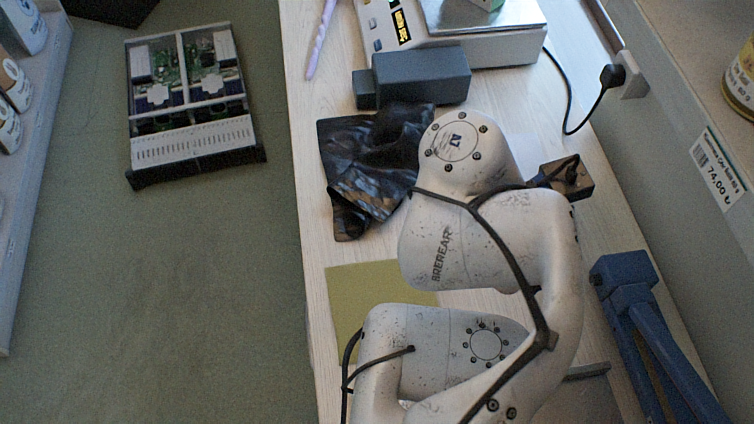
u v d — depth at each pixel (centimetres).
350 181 97.8
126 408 156.9
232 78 223.0
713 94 46.6
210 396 159.3
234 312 173.3
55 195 195.5
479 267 41.6
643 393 79.5
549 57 121.4
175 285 177.8
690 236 89.3
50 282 177.4
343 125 108.2
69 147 207.2
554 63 120.4
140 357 165.0
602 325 88.3
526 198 41.1
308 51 121.0
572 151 107.3
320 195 100.7
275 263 182.7
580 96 126.0
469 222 41.8
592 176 104.1
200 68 228.8
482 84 116.5
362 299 89.8
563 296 36.5
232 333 169.6
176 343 167.5
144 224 189.7
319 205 99.6
